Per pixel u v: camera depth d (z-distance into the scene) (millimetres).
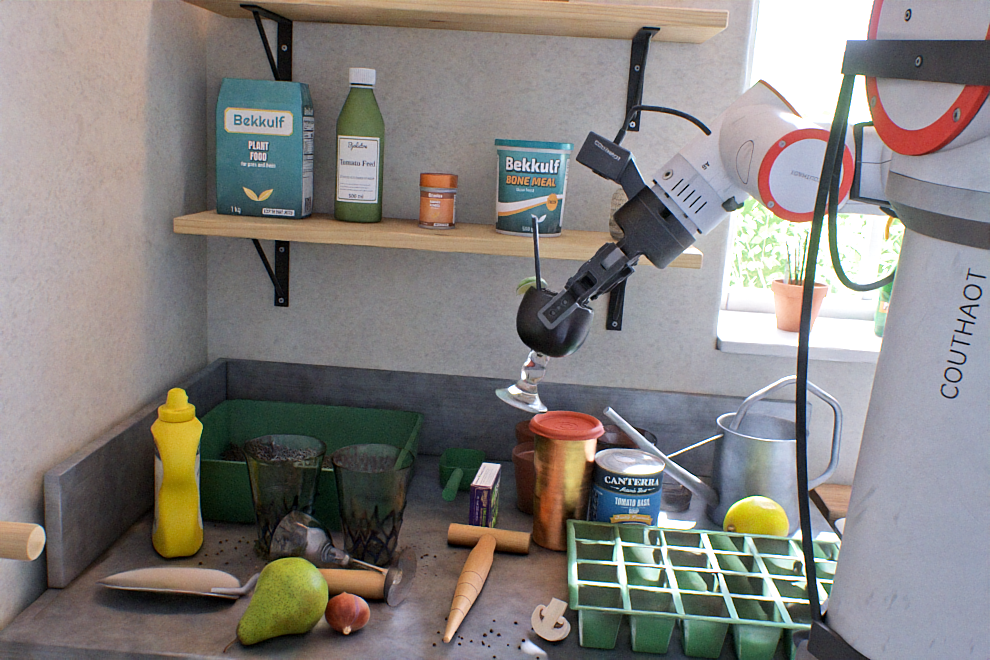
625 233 896
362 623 933
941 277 416
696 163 875
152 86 1204
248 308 1456
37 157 948
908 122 414
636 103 1319
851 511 483
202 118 1383
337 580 994
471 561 1053
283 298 1443
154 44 1200
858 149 763
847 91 464
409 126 1382
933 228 412
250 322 1460
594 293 901
